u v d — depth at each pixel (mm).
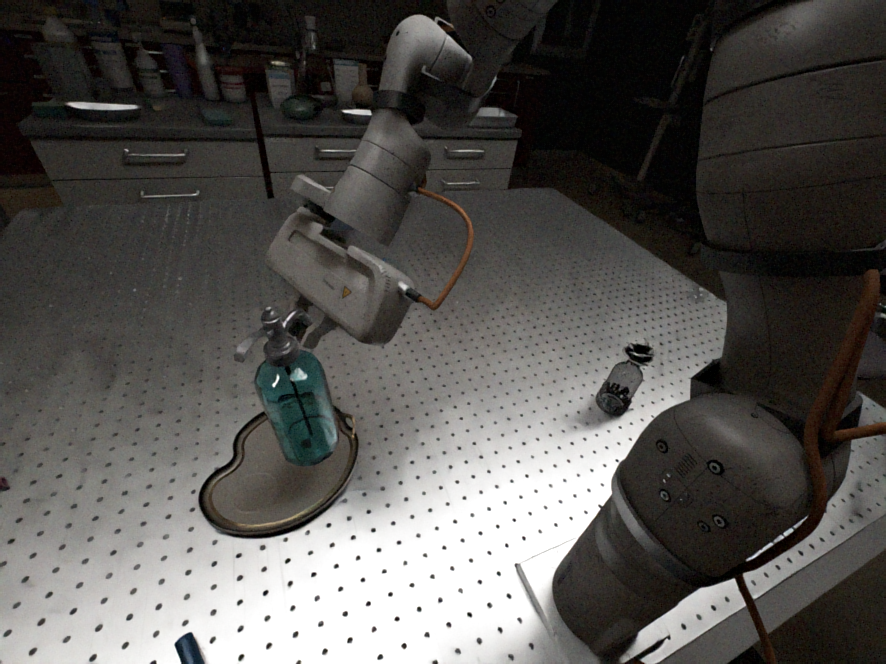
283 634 408
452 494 545
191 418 589
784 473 221
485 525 517
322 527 492
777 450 227
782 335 247
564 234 1247
